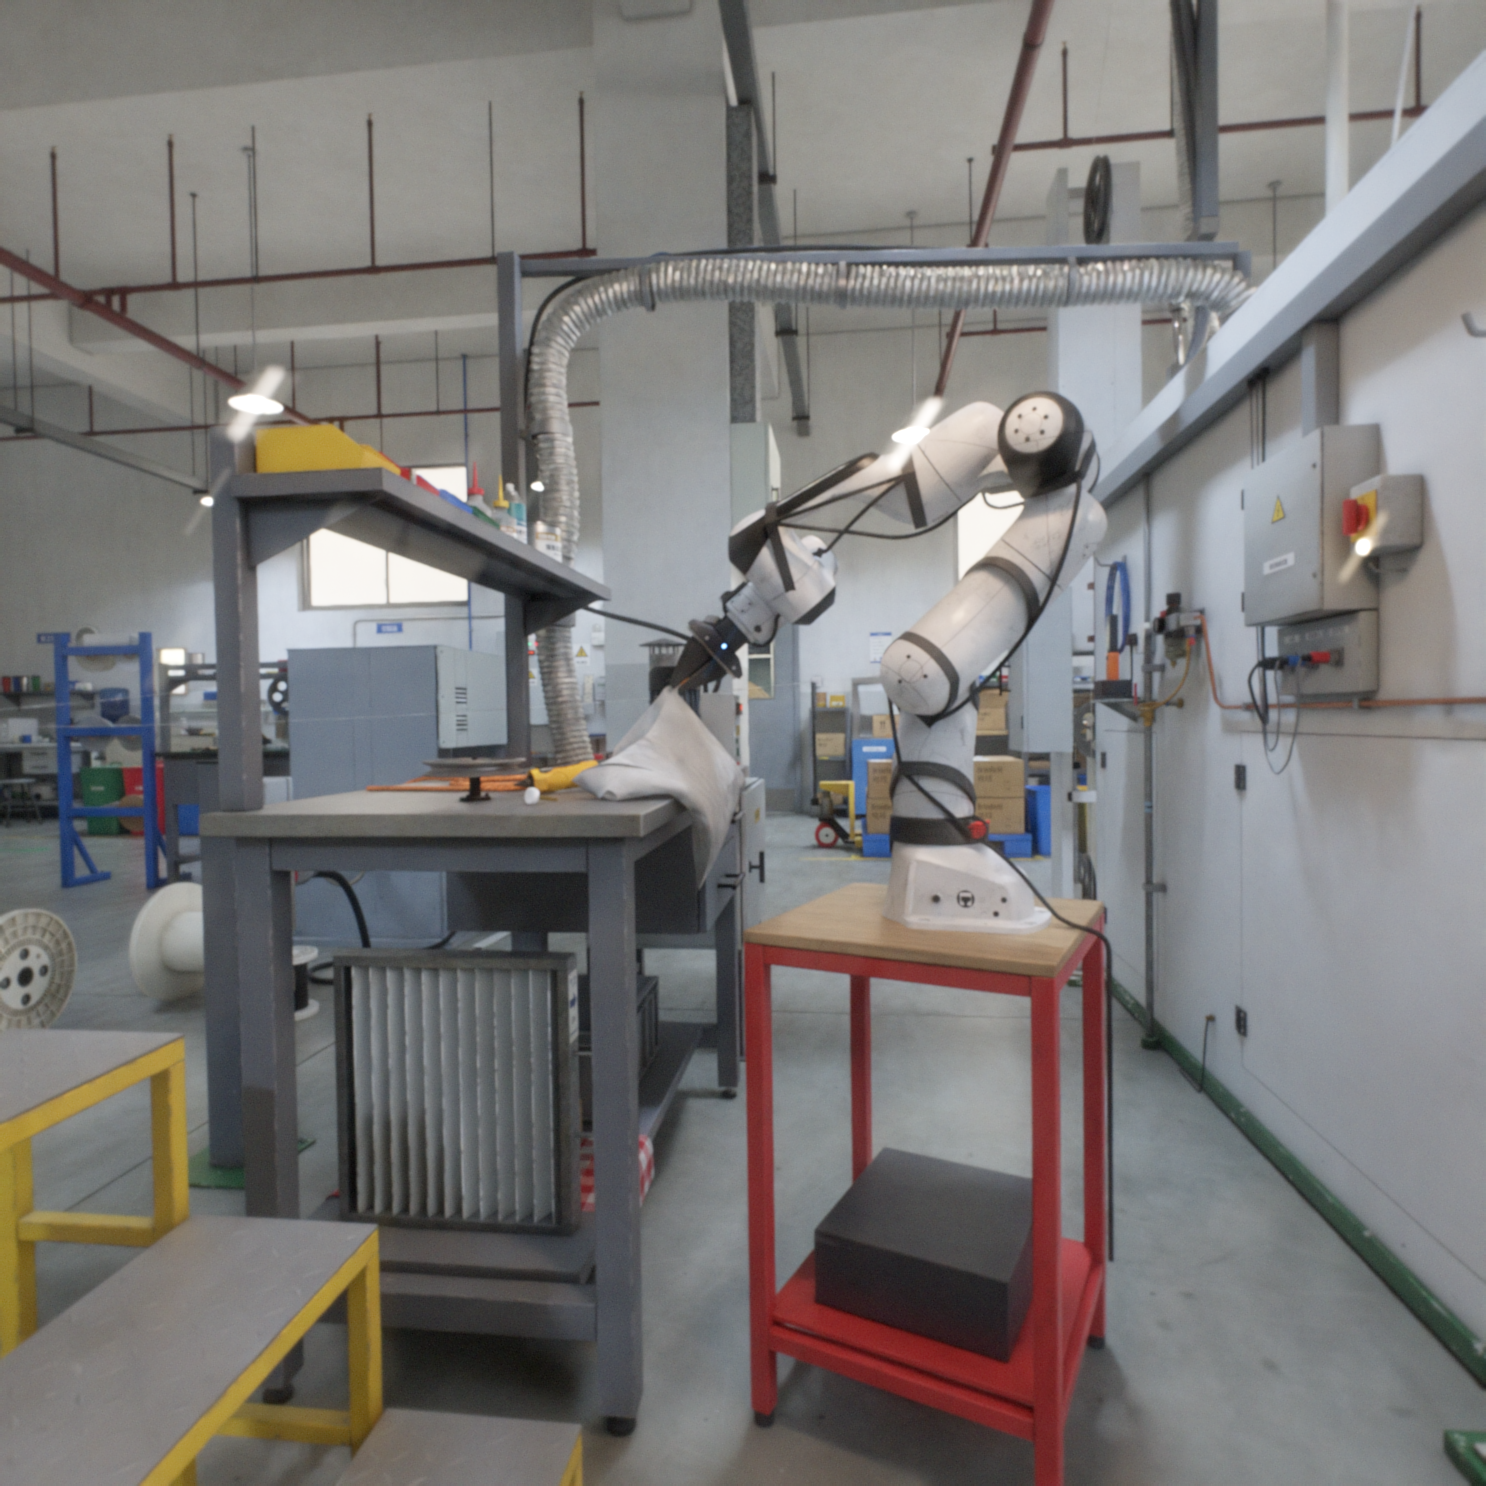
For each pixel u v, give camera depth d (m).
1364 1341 1.379
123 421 10.058
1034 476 1.160
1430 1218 1.402
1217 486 2.180
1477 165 1.189
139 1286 0.893
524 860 1.210
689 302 4.201
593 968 1.199
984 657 1.206
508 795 1.474
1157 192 6.734
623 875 1.191
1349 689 1.556
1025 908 1.209
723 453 4.198
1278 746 1.884
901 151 6.200
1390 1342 1.376
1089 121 5.916
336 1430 0.984
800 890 5.076
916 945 1.124
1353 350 1.587
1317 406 1.639
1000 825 6.160
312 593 10.006
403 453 9.668
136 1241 1.008
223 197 6.615
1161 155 6.289
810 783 8.750
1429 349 1.380
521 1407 1.272
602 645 9.451
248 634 1.270
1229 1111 2.125
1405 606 1.447
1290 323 1.696
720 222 4.175
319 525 1.256
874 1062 2.525
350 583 9.948
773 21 4.271
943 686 1.171
